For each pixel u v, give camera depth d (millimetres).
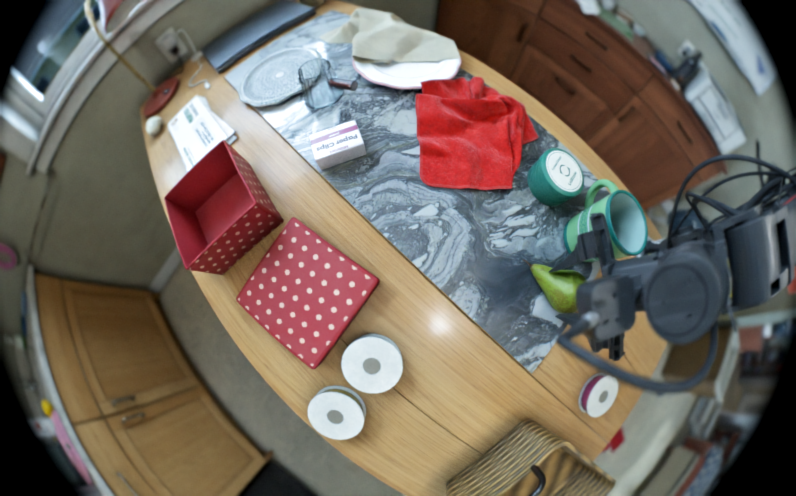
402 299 310
